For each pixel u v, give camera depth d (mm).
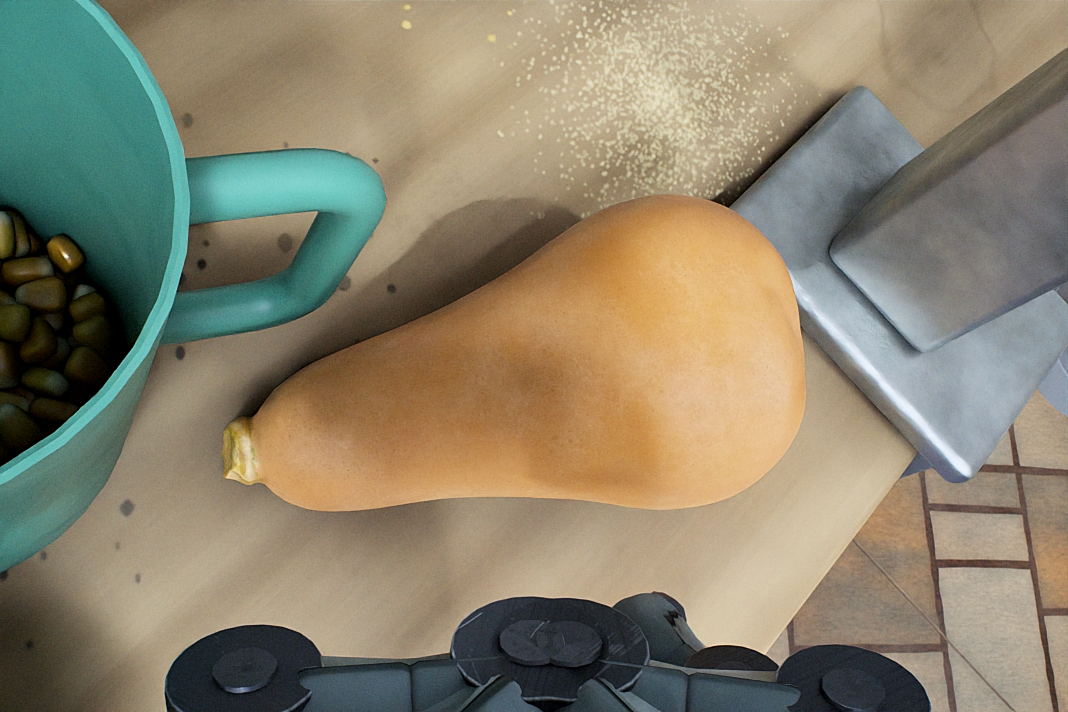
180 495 239
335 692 117
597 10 316
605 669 120
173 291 154
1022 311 324
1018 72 370
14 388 222
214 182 171
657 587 271
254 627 125
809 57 339
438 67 292
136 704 225
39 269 224
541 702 116
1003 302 275
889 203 281
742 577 280
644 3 323
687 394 218
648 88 314
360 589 247
